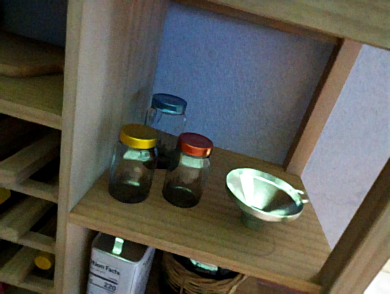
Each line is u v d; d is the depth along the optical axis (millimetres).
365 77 679
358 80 683
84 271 588
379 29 270
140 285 606
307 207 605
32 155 482
